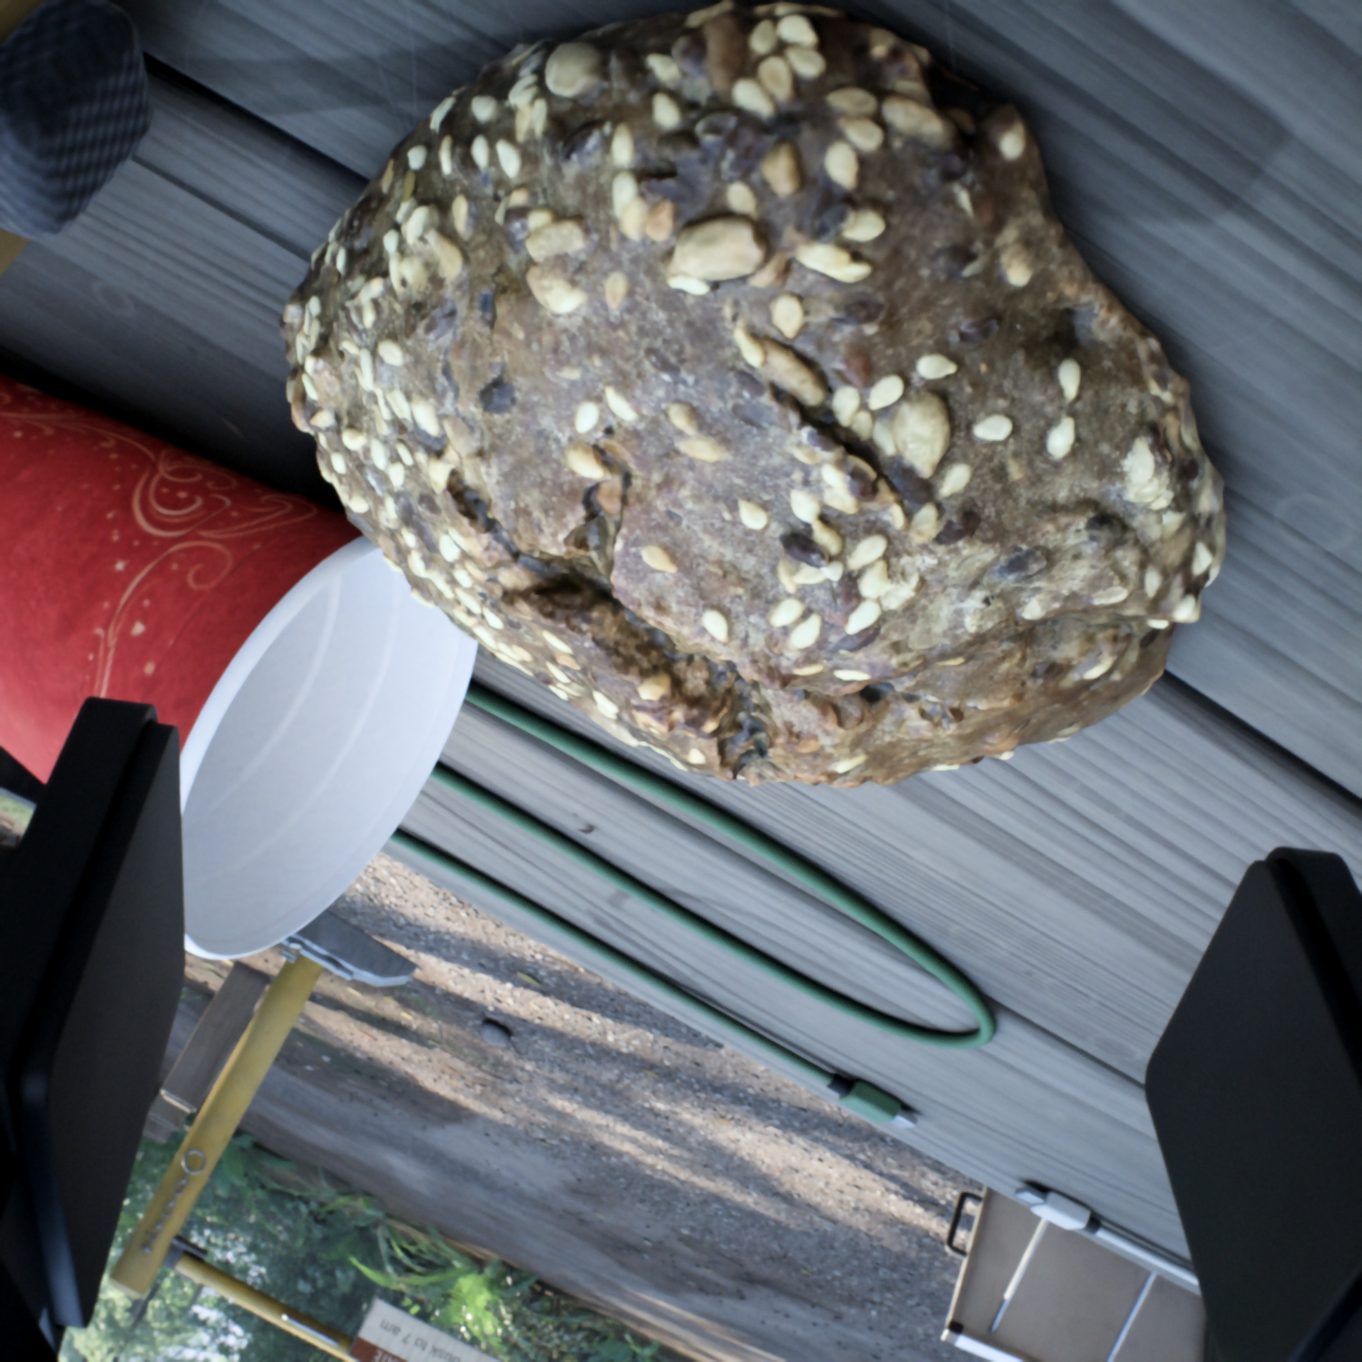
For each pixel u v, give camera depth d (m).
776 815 0.309
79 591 0.239
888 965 0.351
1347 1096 0.112
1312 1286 0.111
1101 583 0.168
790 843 0.317
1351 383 0.155
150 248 0.232
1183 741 0.224
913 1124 0.435
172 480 0.252
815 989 0.379
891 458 0.157
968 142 0.141
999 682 0.184
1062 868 0.275
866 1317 6.320
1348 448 0.163
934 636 0.170
